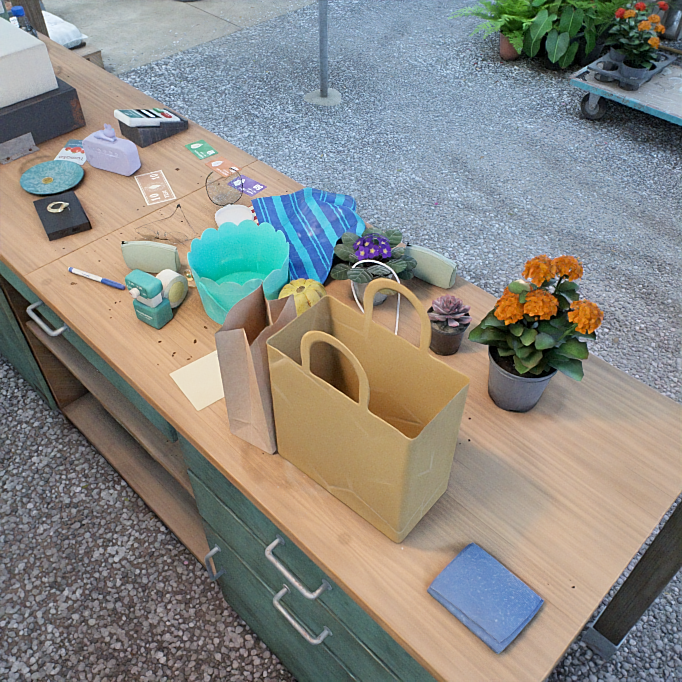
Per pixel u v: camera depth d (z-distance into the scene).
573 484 1.060
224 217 1.535
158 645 1.785
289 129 3.654
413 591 0.940
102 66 4.112
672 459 1.093
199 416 1.149
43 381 2.123
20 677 1.726
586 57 4.140
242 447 1.105
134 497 2.091
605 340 2.564
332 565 0.966
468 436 1.123
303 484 1.058
